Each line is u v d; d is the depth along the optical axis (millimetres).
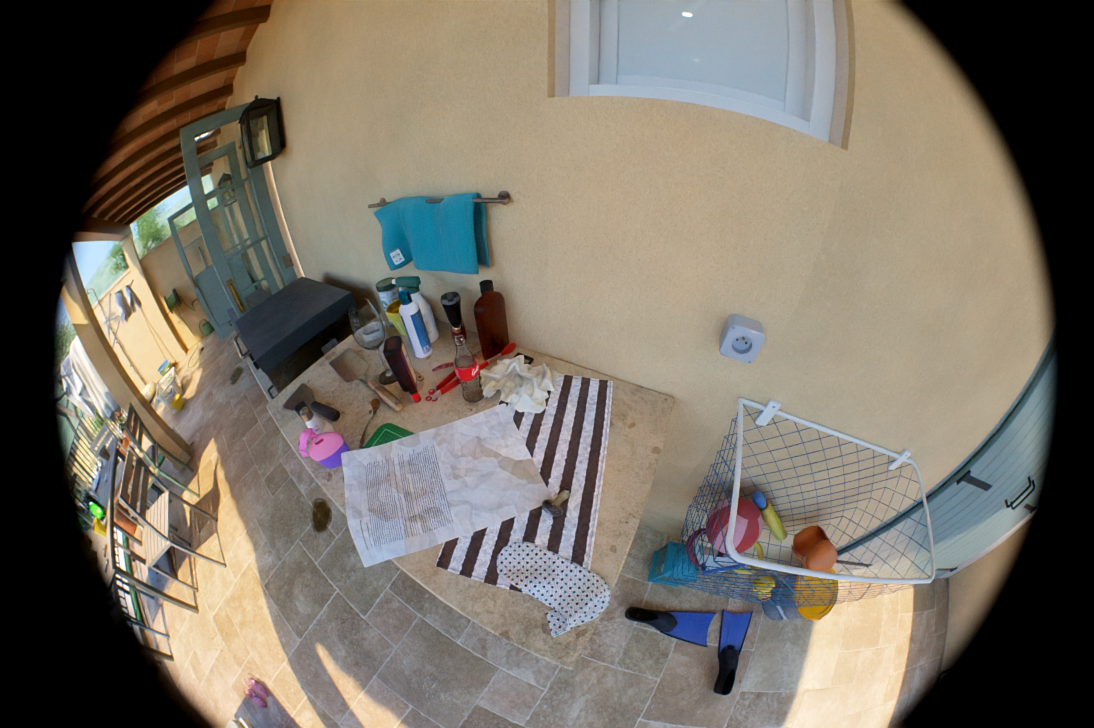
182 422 1312
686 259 456
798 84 237
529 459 530
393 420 592
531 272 627
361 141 565
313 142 630
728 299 460
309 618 685
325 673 494
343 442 484
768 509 646
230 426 1432
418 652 718
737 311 464
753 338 436
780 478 644
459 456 533
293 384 661
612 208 460
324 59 378
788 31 165
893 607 454
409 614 846
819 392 455
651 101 312
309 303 849
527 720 531
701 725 428
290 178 824
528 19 263
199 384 1743
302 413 452
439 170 548
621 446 557
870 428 414
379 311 1082
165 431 851
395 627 785
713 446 696
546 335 729
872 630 434
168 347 1849
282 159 766
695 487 844
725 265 427
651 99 309
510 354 769
